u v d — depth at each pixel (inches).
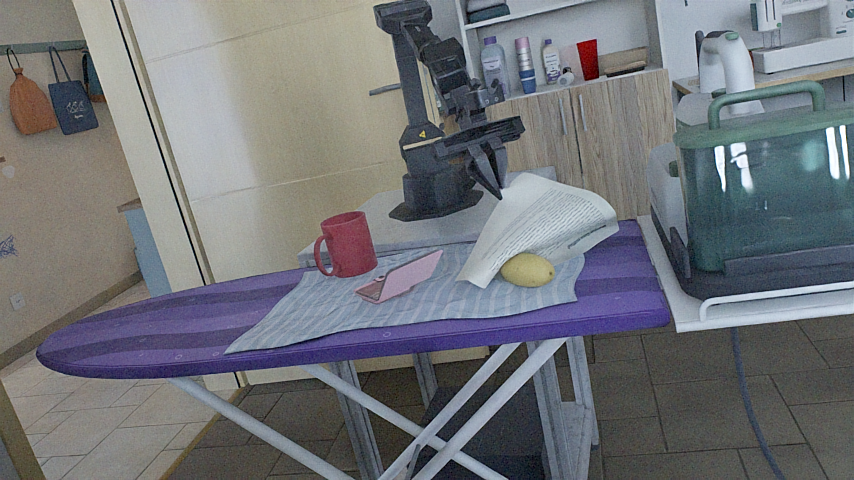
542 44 120.60
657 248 38.68
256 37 87.22
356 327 36.18
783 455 63.46
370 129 88.43
